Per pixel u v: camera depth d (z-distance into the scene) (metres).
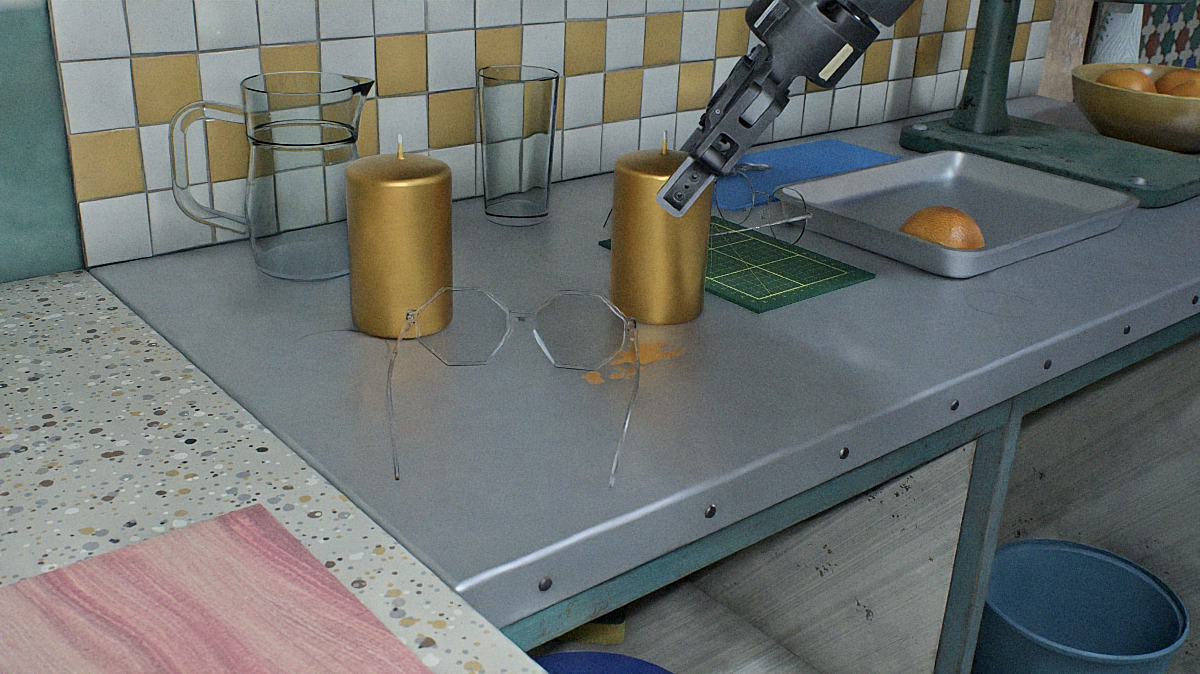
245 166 0.921
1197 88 1.319
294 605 0.502
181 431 0.647
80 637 0.477
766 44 0.737
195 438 0.641
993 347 0.801
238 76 0.894
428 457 0.631
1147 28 2.381
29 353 0.732
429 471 0.618
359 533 0.562
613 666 1.073
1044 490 1.740
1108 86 1.322
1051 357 0.825
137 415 0.662
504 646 0.488
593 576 0.583
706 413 0.692
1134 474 1.623
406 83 0.988
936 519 0.954
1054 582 1.684
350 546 0.551
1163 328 1.012
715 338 0.796
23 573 0.522
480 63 1.029
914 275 0.928
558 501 0.595
